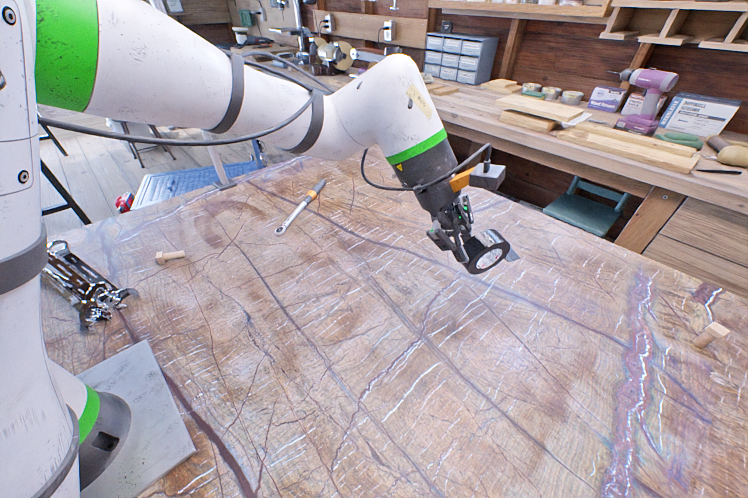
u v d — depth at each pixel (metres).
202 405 0.516
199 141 0.274
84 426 0.412
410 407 0.517
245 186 1.080
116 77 0.268
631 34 1.210
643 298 0.705
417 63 2.236
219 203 0.994
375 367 0.571
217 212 0.955
